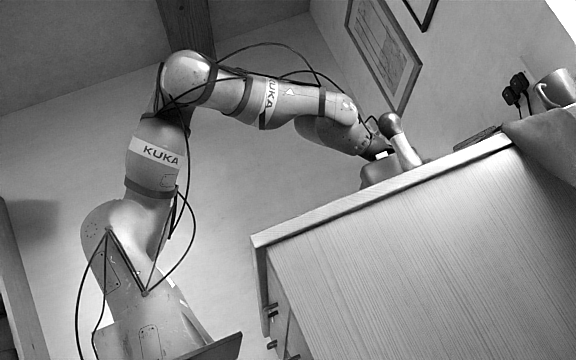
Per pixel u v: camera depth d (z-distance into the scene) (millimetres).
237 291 2658
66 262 2678
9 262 2472
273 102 1548
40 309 2601
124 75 3030
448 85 2076
